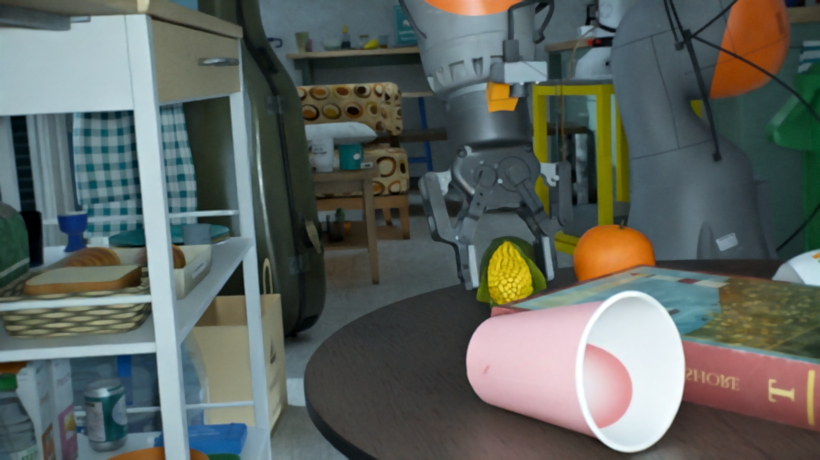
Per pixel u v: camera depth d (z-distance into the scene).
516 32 0.861
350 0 6.396
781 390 0.595
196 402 1.875
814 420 0.585
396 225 5.116
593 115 5.212
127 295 1.084
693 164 1.408
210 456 1.604
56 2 0.837
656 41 1.398
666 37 1.390
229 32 1.546
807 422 0.589
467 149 0.875
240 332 2.069
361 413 0.655
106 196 1.730
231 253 1.583
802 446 0.566
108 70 1.021
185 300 1.257
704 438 0.584
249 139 2.775
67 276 1.150
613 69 1.471
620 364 0.624
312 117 5.113
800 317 0.686
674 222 1.419
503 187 0.878
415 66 6.474
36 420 1.516
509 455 0.572
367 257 4.260
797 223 3.142
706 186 1.405
